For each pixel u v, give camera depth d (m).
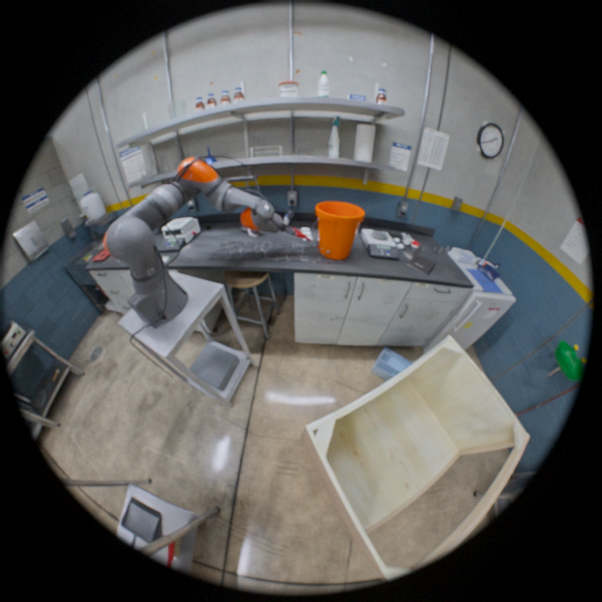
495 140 0.641
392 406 0.853
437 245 1.246
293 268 0.967
